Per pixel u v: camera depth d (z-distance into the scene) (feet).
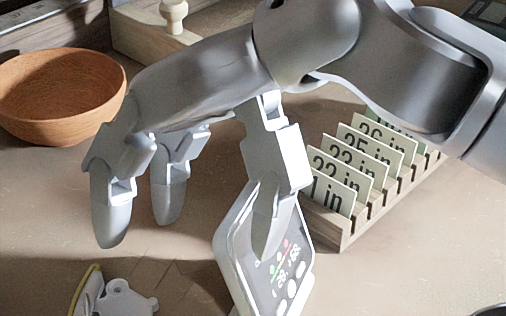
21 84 2.143
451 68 1.060
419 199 1.929
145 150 1.355
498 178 1.121
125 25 2.389
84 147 2.075
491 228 1.845
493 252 1.777
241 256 1.396
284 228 1.364
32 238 1.779
